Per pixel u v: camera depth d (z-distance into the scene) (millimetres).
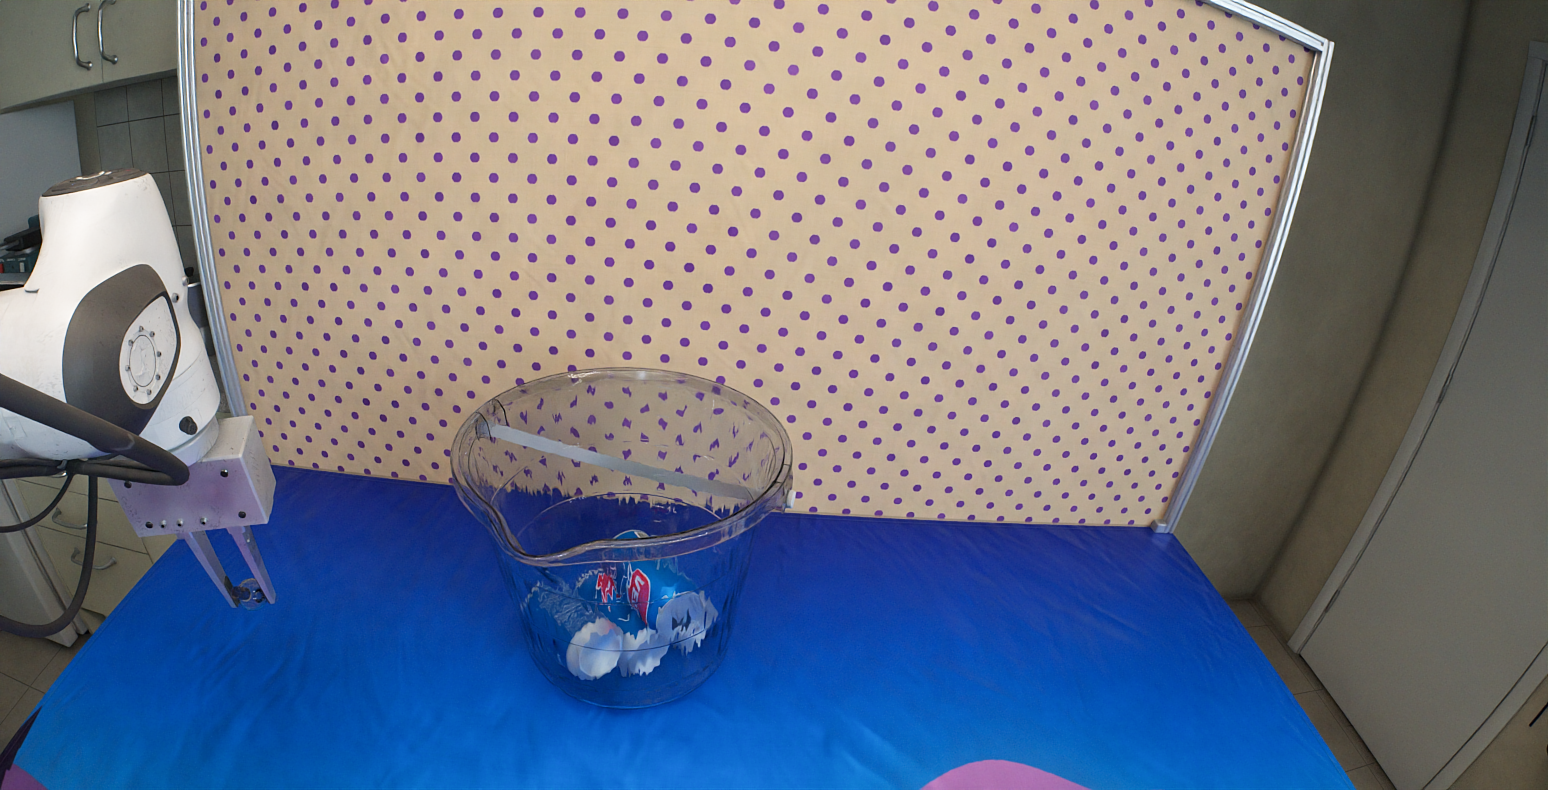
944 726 660
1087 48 689
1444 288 1413
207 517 379
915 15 668
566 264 780
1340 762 1479
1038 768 616
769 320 834
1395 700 1451
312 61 622
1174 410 939
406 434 873
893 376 882
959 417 919
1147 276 834
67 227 214
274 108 640
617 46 664
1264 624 2043
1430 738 1289
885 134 733
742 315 829
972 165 755
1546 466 1067
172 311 280
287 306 765
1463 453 1344
